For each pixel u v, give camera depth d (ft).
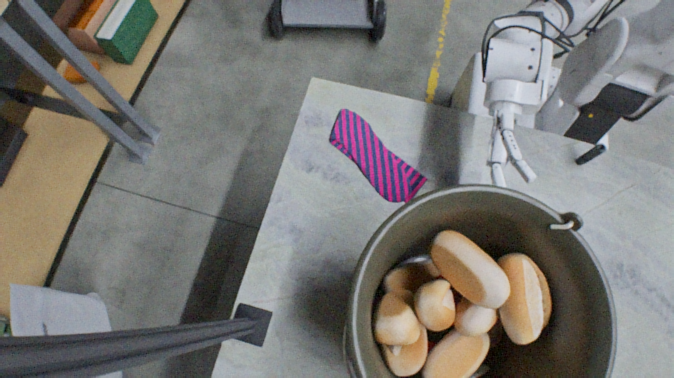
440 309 1.457
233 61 5.647
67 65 4.679
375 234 1.352
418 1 6.024
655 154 4.992
